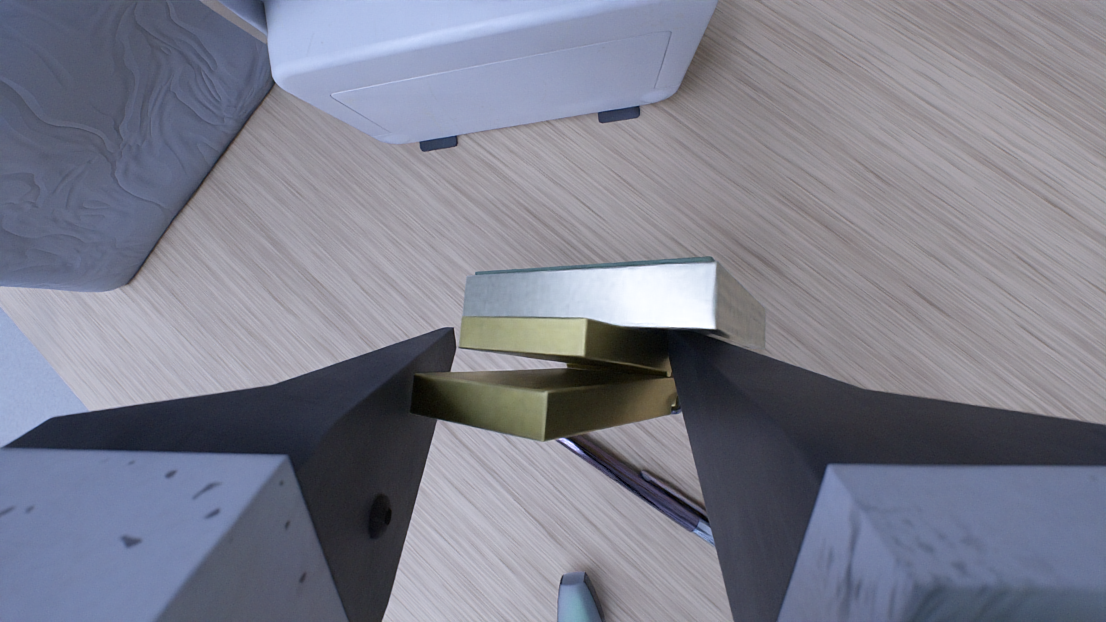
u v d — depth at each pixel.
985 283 0.194
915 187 0.200
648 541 0.211
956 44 0.200
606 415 0.073
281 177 0.252
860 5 0.207
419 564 0.228
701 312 0.074
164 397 0.258
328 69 0.145
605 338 0.073
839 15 0.209
